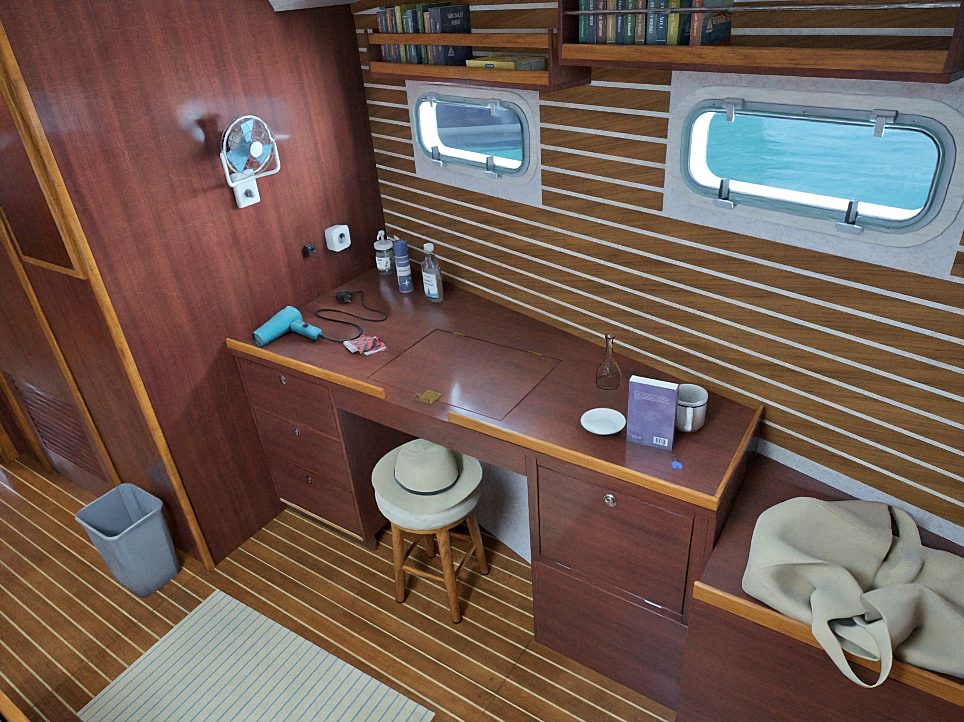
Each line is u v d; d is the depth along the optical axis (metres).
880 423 1.403
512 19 1.732
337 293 2.343
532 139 1.842
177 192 1.870
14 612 2.182
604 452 1.527
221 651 1.988
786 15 1.232
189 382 2.044
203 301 2.021
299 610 2.108
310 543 2.361
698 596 1.294
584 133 1.698
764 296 1.490
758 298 1.504
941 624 1.155
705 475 1.434
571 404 1.705
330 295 2.426
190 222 1.924
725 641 1.307
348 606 2.108
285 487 2.391
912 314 1.267
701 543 1.415
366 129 2.432
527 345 1.993
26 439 2.848
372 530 2.261
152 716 1.821
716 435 1.552
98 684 1.926
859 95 1.190
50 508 2.629
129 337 1.848
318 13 2.135
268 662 1.944
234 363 2.171
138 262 1.821
